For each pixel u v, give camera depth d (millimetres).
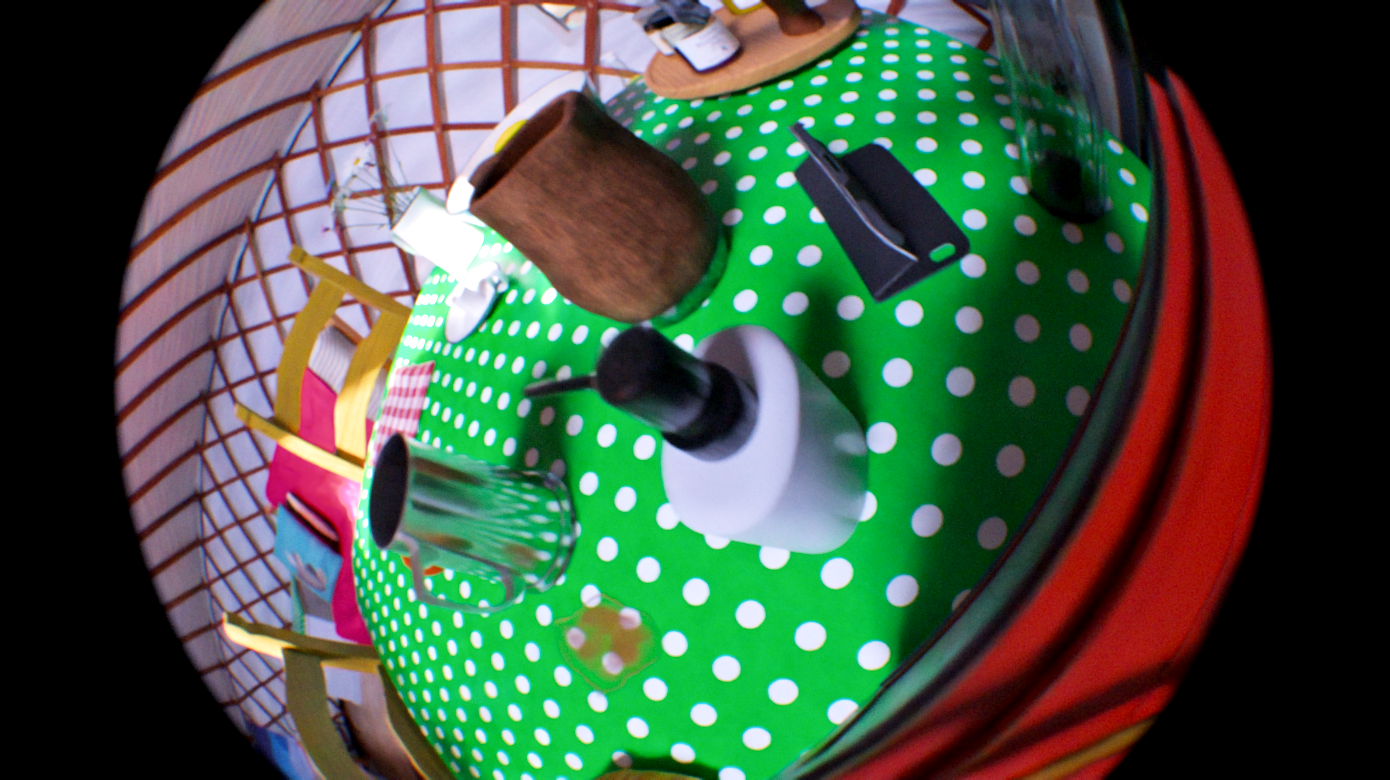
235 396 1704
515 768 283
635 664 278
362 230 1809
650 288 321
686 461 184
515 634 345
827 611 233
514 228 271
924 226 284
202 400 1416
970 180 276
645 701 262
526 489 337
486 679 344
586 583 327
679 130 495
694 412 151
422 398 586
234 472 1761
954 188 282
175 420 993
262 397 1893
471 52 1281
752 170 400
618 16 1246
